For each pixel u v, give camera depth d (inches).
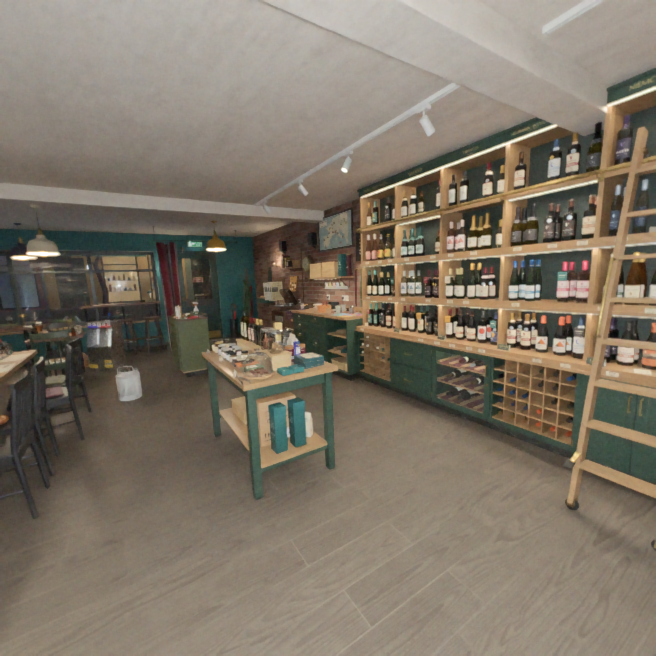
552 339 110.76
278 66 69.37
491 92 71.33
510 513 76.98
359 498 84.03
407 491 85.99
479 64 61.56
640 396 80.73
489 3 55.76
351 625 53.88
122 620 56.42
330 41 62.75
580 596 57.33
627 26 62.95
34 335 162.99
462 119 96.95
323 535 72.56
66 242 260.37
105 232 272.81
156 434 124.68
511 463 96.66
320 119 93.03
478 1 54.80
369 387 166.75
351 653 49.97
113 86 74.30
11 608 59.65
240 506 82.96
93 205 155.60
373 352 171.64
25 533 77.49
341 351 183.45
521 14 58.50
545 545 67.88
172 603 58.89
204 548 70.50
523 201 111.16
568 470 92.43
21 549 72.83
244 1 53.17
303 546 69.85
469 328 124.51
